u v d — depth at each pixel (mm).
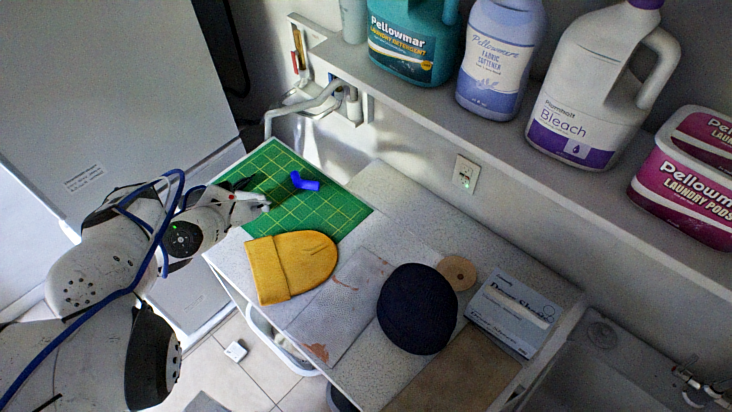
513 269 1156
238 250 1219
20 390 425
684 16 603
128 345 465
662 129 574
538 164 705
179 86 1235
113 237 580
